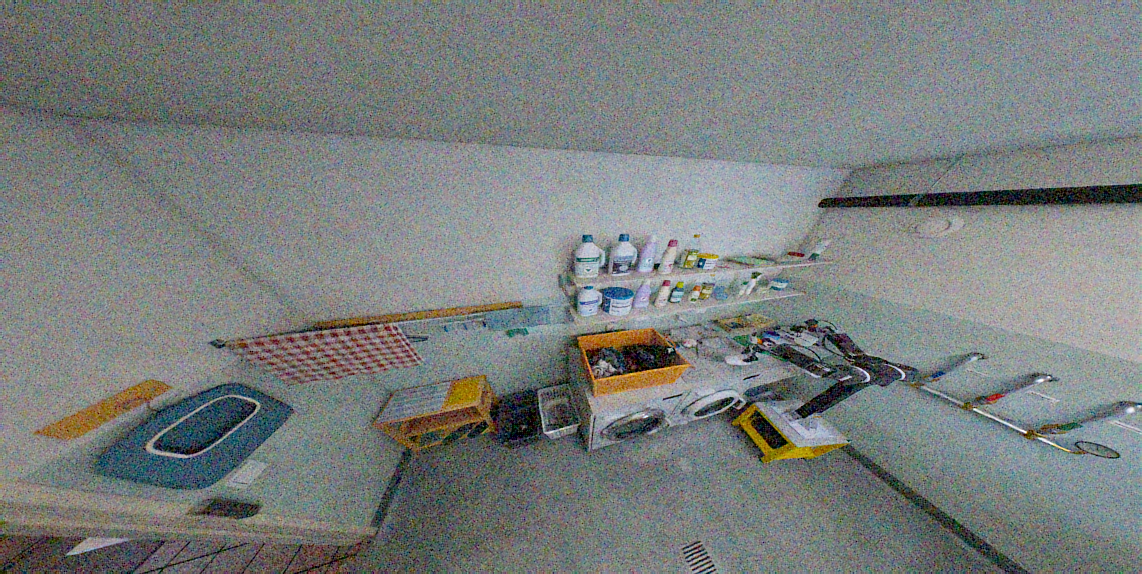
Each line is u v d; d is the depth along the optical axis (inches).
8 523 16.60
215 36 11.10
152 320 23.21
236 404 27.94
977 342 38.89
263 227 29.35
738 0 9.18
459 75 14.36
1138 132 25.25
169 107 18.91
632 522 46.24
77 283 19.70
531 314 37.26
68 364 18.73
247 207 27.73
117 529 20.53
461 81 15.04
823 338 54.15
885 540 43.72
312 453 35.91
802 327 59.80
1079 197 28.48
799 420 51.77
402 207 31.95
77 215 20.25
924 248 42.39
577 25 10.43
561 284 48.22
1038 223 32.71
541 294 48.71
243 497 27.42
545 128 23.92
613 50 12.09
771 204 49.50
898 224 44.82
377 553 42.10
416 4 9.36
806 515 47.28
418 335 47.09
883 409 51.37
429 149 28.72
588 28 10.61
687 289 60.89
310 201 28.92
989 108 19.15
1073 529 34.03
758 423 59.82
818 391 63.18
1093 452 30.97
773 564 40.78
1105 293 29.61
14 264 17.41
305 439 35.28
